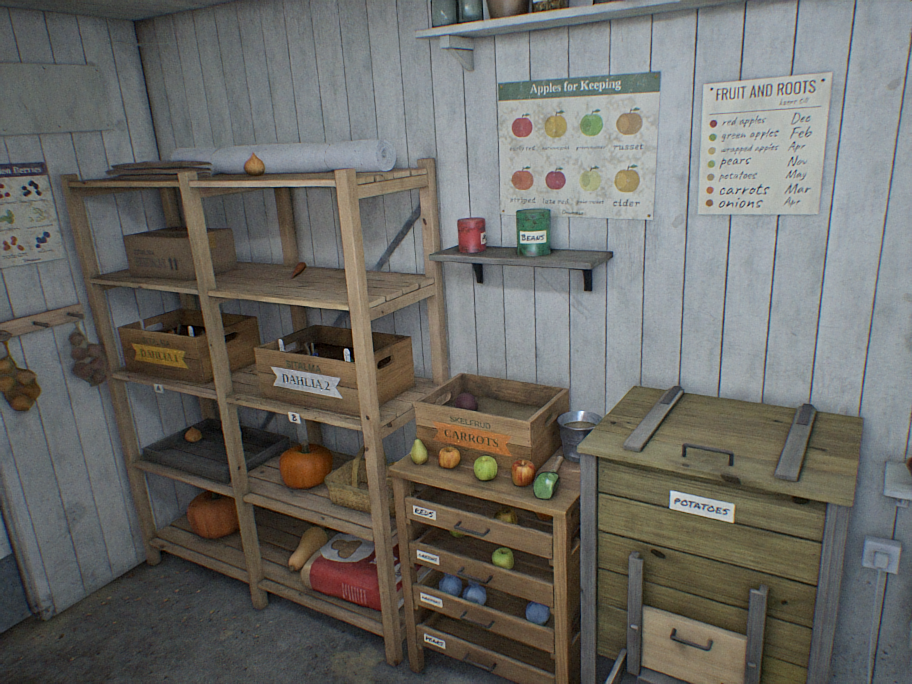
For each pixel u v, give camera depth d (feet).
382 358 7.795
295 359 7.847
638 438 5.954
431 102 7.559
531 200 7.286
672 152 6.439
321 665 8.344
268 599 9.577
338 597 8.756
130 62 9.537
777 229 6.227
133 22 9.513
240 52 8.722
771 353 6.513
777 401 6.614
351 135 8.232
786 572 5.443
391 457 9.456
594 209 6.968
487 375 8.241
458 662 8.259
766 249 6.272
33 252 8.713
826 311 6.172
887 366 6.056
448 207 7.835
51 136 8.766
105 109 9.279
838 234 5.950
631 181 6.698
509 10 6.393
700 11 5.990
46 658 8.760
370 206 8.394
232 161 8.431
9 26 8.241
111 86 9.349
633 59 6.376
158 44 9.410
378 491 7.527
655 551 5.987
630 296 7.048
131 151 9.688
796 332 6.349
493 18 6.497
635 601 6.093
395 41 7.567
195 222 7.773
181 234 8.796
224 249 9.035
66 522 9.506
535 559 7.498
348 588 8.579
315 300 7.253
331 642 8.704
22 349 8.763
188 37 9.094
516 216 6.989
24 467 8.947
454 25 6.573
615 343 7.282
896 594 6.583
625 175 6.711
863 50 5.499
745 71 5.950
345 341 8.761
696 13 6.011
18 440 8.844
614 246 6.980
